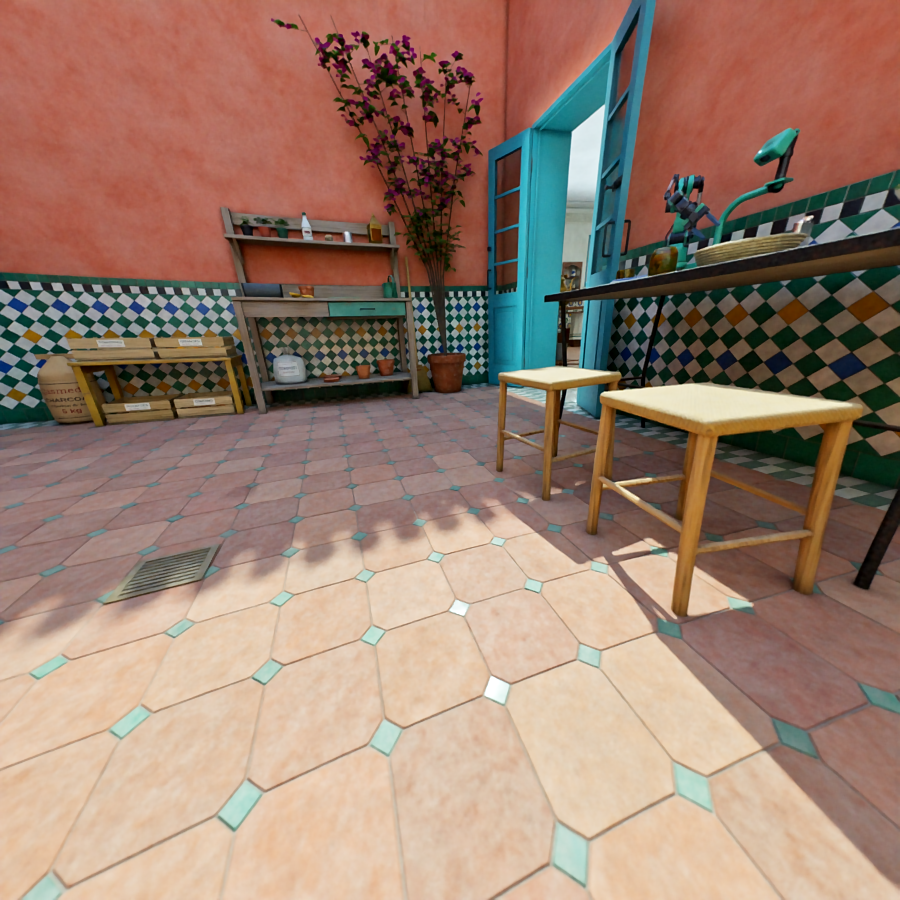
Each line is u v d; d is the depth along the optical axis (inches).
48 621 35.08
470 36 121.30
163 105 103.25
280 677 27.60
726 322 68.45
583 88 98.39
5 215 100.13
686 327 75.40
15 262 102.71
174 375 119.06
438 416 101.40
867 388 53.49
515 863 18.42
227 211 110.64
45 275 104.67
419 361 143.42
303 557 41.07
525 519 46.66
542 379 48.42
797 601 33.33
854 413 29.06
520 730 23.44
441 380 134.59
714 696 25.43
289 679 27.39
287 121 111.69
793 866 18.60
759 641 29.42
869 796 21.06
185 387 120.89
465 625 30.94
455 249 136.56
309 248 121.35
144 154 104.39
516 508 49.47
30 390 110.12
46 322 107.17
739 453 66.29
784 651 28.67
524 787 20.90
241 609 34.29
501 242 141.59
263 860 19.07
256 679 27.63
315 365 131.28
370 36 113.17
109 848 20.15
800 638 29.81
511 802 20.35
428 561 39.18
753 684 26.25
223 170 109.94
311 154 115.33
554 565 37.87
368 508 51.19
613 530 43.76
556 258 130.21
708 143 68.98
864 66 51.76
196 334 117.86
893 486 52.77
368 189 122.42
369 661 28.25
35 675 29.88
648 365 84.83
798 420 28.12
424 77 114.89
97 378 113.63
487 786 20.98
